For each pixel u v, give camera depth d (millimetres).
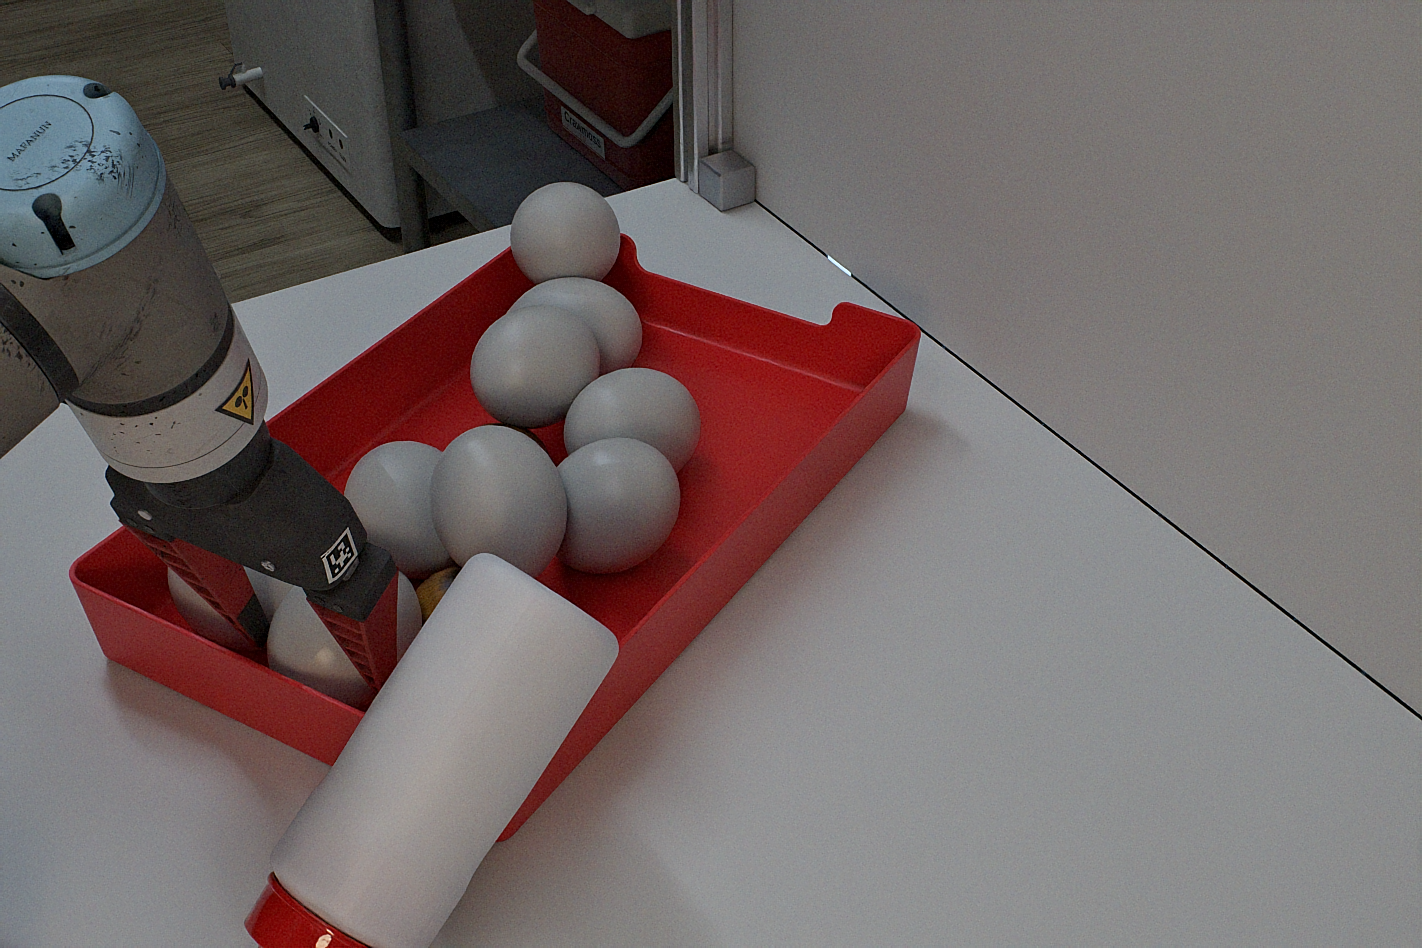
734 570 906
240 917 766
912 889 777
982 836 800
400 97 2590
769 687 874
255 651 889
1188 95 860
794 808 813
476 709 695
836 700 867
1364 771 830
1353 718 857
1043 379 1030
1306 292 835
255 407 652
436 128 2619
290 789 823
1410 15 738
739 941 756
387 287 1163
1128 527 969
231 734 851
